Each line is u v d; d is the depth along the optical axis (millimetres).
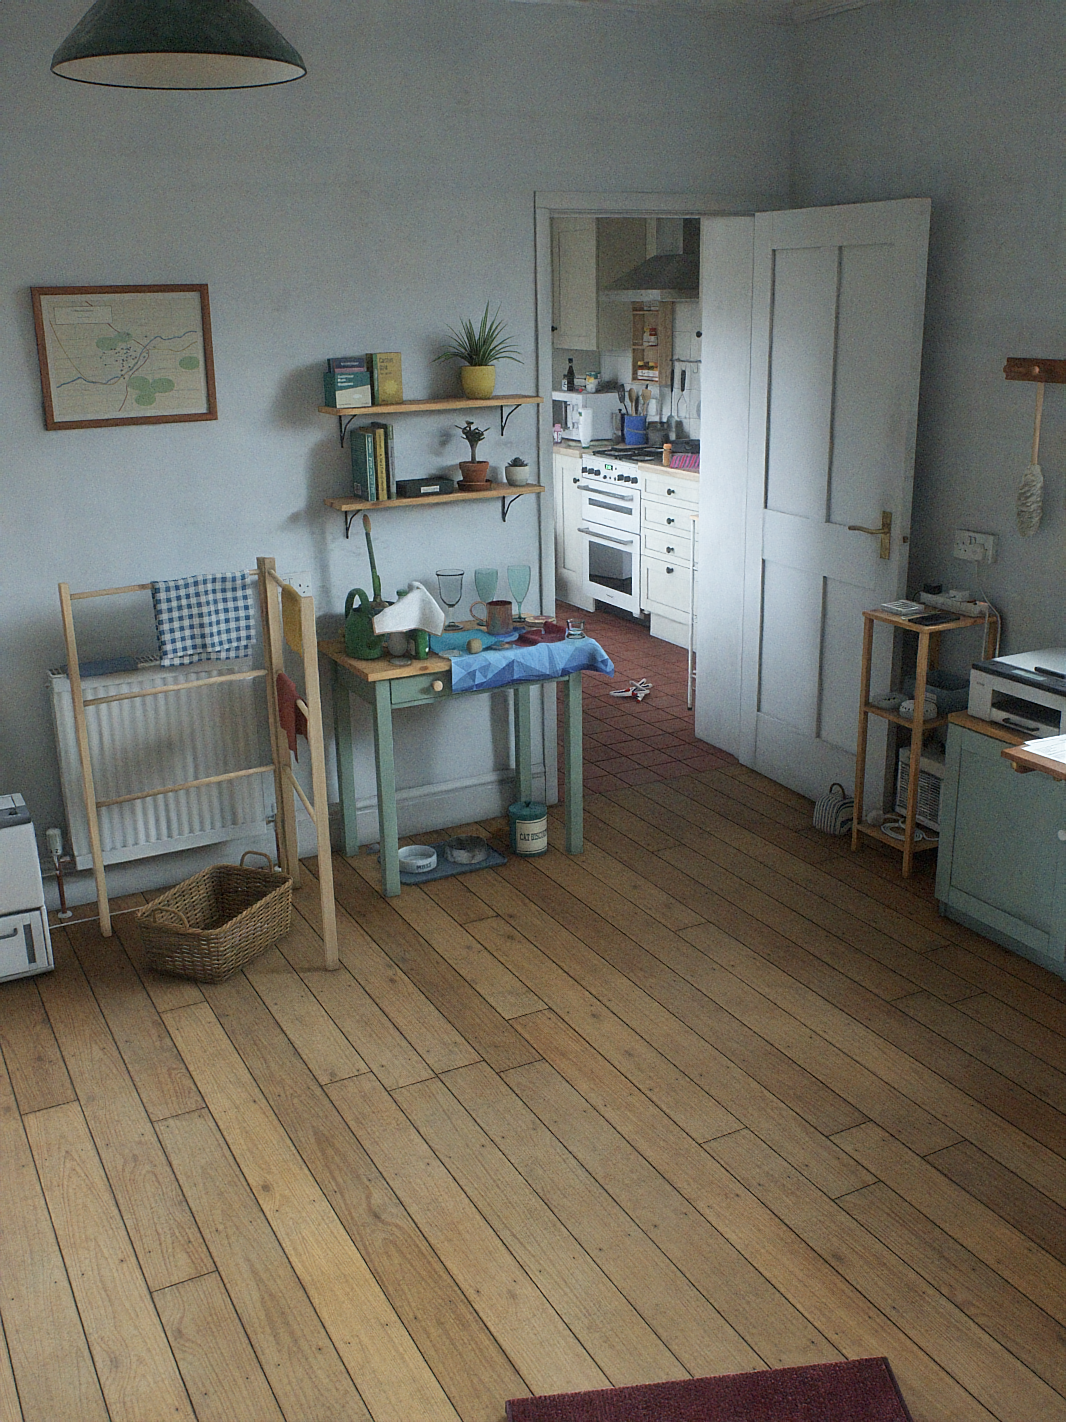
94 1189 2824
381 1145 2953
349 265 4041
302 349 4041
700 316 6707
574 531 7644
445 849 4435
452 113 4065
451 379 4286
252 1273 2574
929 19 4007
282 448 4092
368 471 4086
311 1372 2334
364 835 4544
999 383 3994
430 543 4400
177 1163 2904
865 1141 2933
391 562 4354
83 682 3880
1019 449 3967
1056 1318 2420
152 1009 3533
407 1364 2348
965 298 4057
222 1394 2290
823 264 4354
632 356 7740
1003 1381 2283
